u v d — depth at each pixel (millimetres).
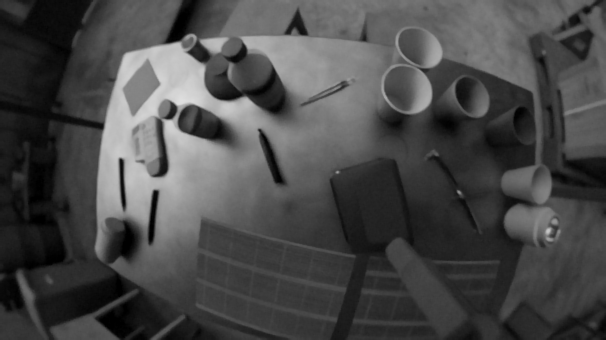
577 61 723
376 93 399
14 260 754
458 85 316
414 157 386
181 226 446
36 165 1466
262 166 424
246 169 428
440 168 378
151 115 468
